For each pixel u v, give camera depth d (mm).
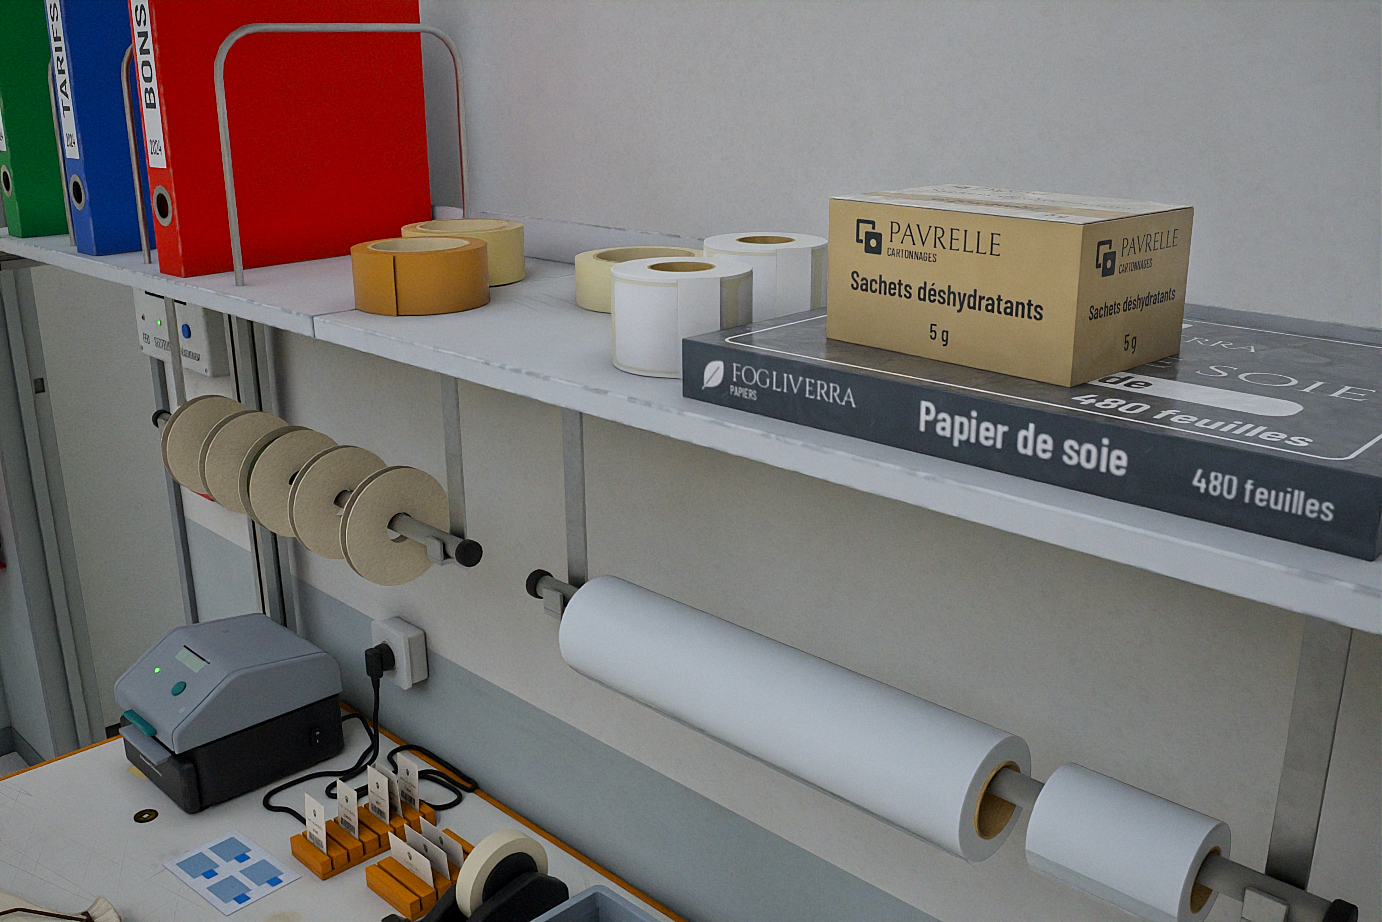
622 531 1377
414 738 1814
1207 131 845
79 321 3193
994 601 1053
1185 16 837
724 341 728
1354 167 785
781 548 1214
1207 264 865
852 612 1168
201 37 1142
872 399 651
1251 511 527
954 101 976
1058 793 777
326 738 1759
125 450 3348
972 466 619
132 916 1445
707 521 1278
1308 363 670
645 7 1183
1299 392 612
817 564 1185
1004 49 936
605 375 800
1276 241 829
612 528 1388
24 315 2880
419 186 1348
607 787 1503
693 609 1028
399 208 1335
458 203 1457
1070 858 762
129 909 1457
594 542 1416
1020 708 1058
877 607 1145
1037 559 1015
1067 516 558
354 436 1744
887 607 1137
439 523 1339
